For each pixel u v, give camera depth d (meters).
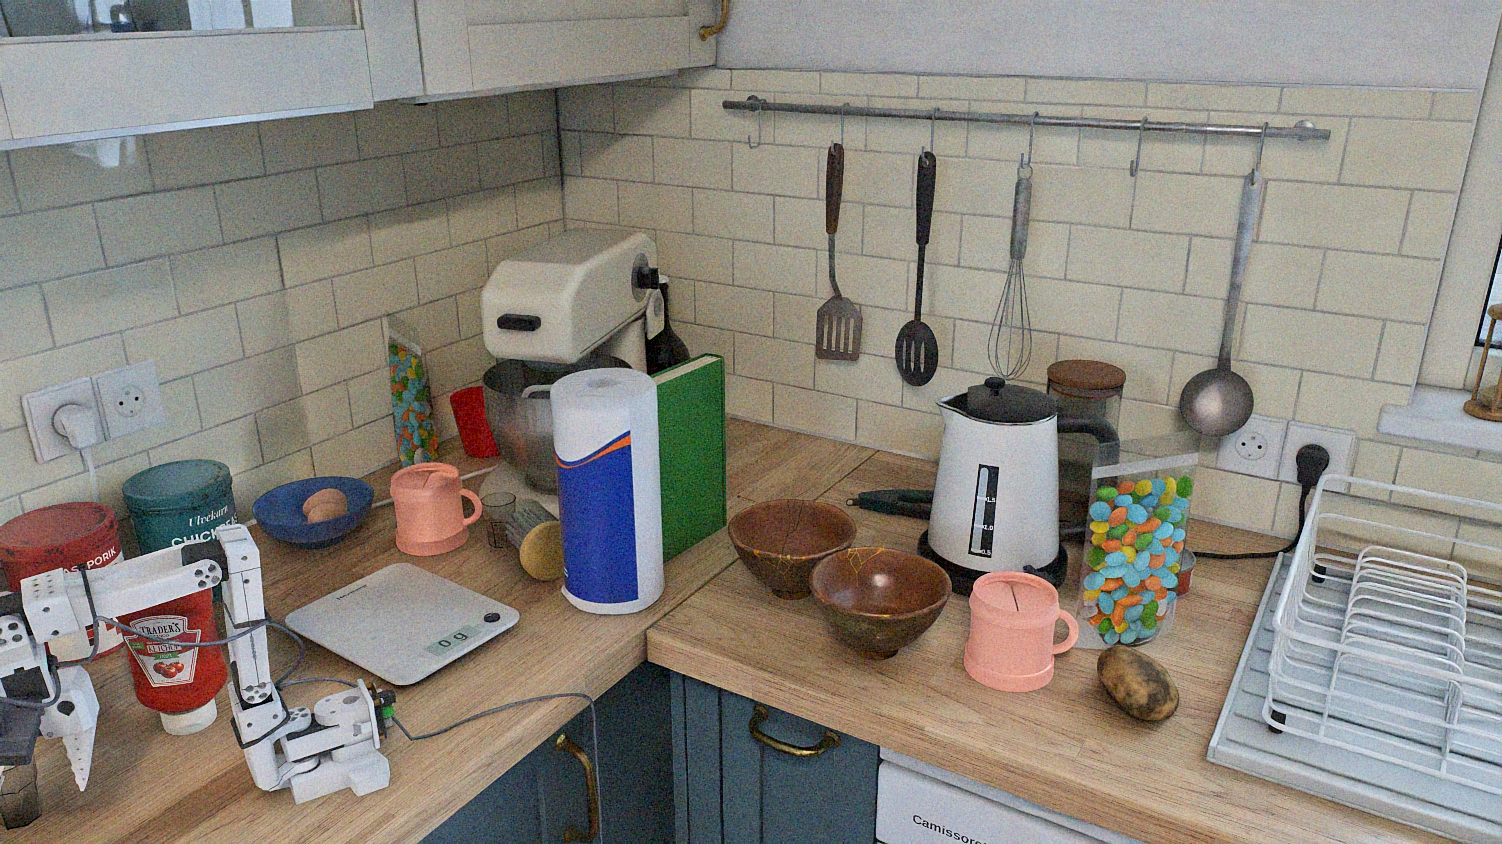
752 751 1.258
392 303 1.623
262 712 0.921
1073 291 1.470
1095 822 0.994
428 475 1.431
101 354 1.274
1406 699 1.093
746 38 1.622
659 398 1.296
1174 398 1.444
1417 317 1.266
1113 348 1.466
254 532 1.466
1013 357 1.546
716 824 1.332
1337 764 1.003
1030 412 1.238
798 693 1.138
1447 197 1.214
